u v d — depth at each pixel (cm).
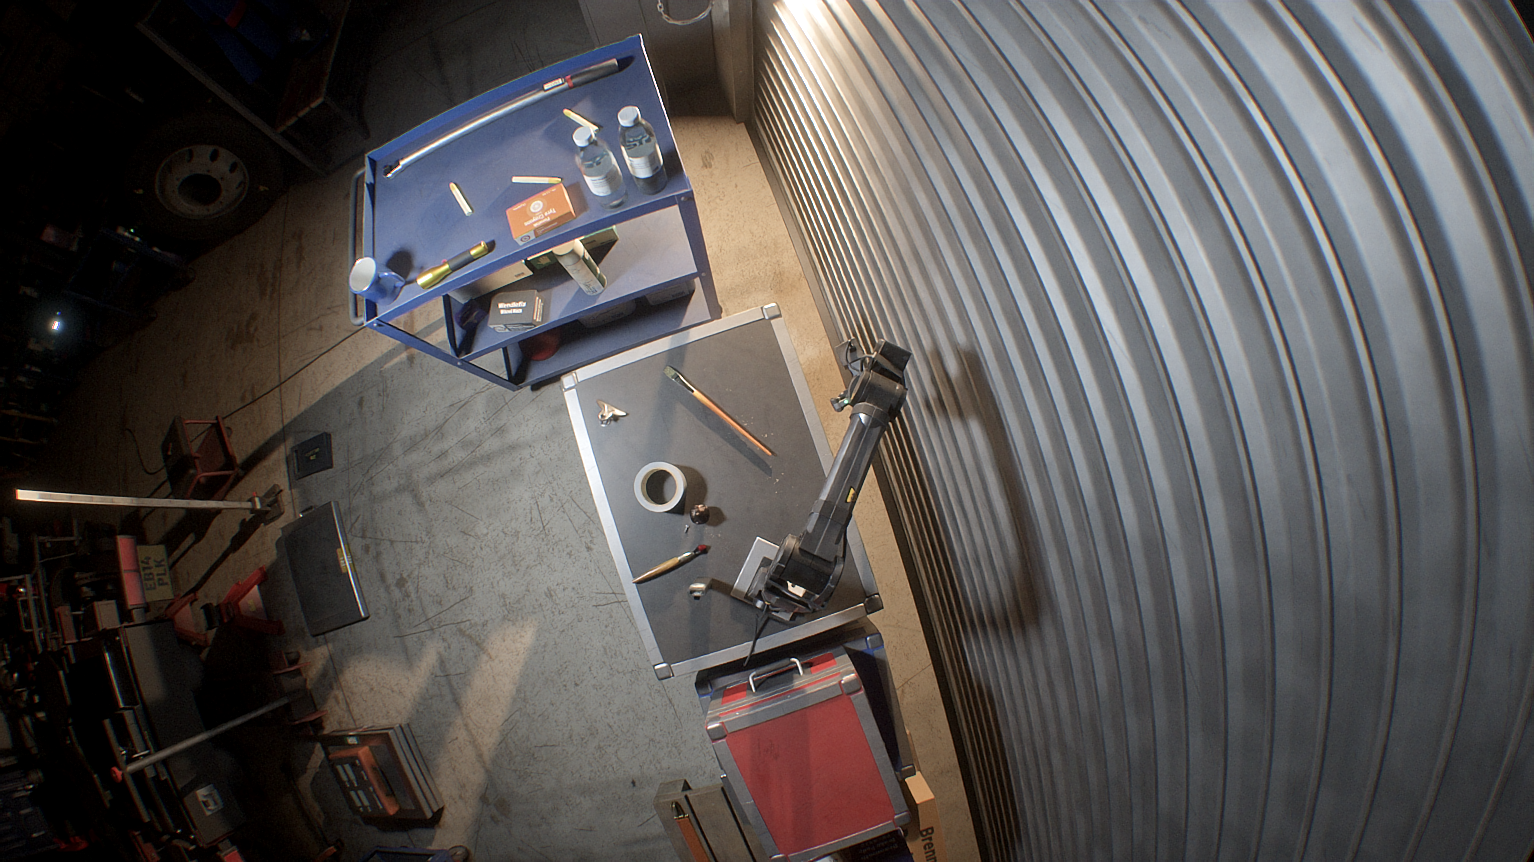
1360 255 17.6
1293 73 16.3
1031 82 44.7
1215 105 24.9
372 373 176.5
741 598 106.9
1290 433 28.9
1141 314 43.2
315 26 133.1
